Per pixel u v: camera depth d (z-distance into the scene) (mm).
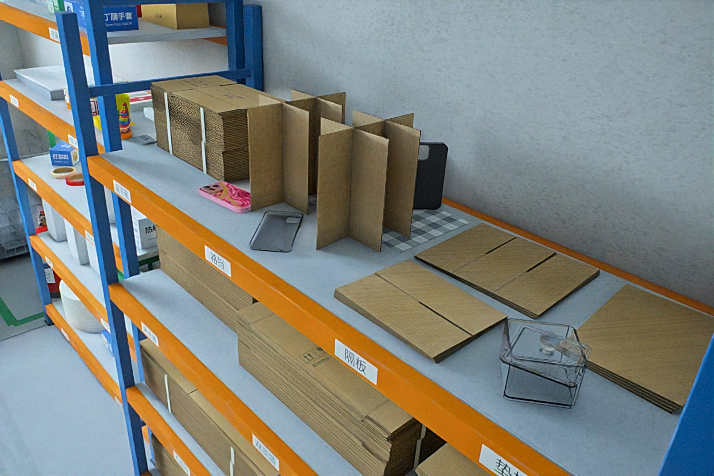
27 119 3673
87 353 2561
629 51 983
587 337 870
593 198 1103
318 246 1104
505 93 1178
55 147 2502
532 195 1198
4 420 2353
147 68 2327
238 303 1437
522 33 1115
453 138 1306
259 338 1264
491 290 988
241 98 1405
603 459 683
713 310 985
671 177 990
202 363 1381
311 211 1258
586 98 1059
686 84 934
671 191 997
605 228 1102
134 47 2361
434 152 1232
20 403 2440
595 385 799
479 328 884
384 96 1425
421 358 833
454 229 1212
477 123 1248
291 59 1648
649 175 1016
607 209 1089
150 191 1314
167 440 1660
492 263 1072
